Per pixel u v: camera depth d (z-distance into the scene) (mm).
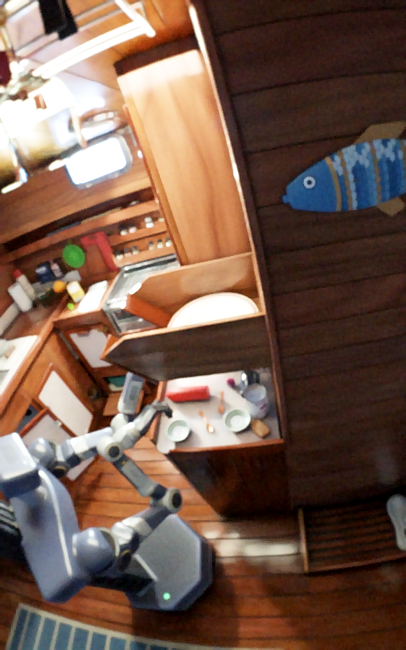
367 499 1347
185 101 574
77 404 2111
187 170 681
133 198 1971
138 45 462
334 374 682
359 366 660
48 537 574
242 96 341
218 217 756
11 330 2082
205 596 1185
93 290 2209
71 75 499
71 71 477
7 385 1514
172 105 581
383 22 250
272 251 492
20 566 1453
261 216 454
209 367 693
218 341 638
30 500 629
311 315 573
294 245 482
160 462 1932
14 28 254
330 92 324
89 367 2275
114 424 1045
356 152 364
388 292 523
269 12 265
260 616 1045
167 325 909
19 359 1702
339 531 1253
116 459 790
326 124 353
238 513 1500
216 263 830
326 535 1249
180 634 1049
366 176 381
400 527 1099
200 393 1102
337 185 395
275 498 1301
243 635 989
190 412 1104
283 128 365
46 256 2305
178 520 1358
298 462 1008
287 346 631
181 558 1191
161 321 907
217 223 767
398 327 577
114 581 905
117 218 1910
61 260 2320
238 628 1021
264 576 1205
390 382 695
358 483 1174
